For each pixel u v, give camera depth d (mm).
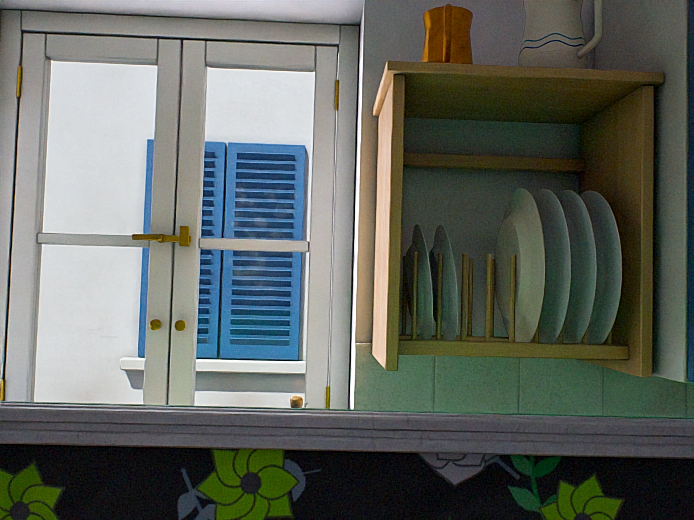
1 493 404
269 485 409
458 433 399
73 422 389
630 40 1101
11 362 1303
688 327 908
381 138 1134
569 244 957
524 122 1235
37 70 1332
